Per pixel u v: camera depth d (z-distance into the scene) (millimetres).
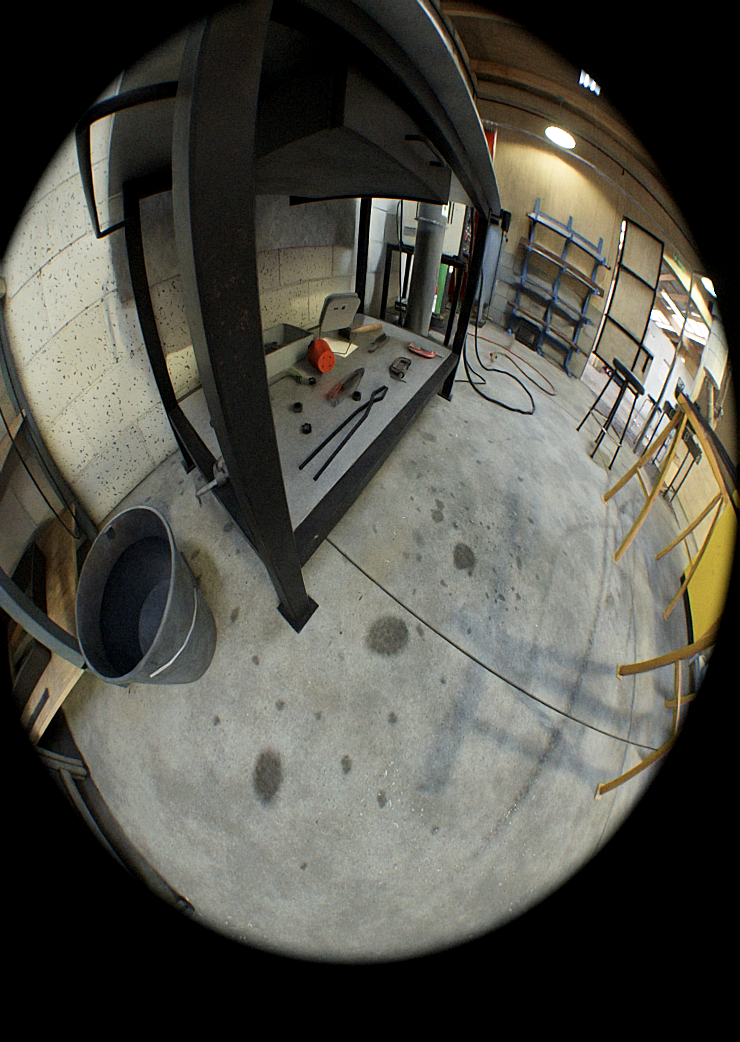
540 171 1294
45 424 256
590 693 313
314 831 217
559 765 218
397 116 162
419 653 483
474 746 330
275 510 270
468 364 1517
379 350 951
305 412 634
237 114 55
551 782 195
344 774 310
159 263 457
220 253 105
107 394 472
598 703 278
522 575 604
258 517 246
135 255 316
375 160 235
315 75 91
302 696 409
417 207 1136
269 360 705
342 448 556
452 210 1020
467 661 463
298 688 419
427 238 1015
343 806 263
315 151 208
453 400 1211
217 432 199
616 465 1101
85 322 310
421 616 540
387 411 667
